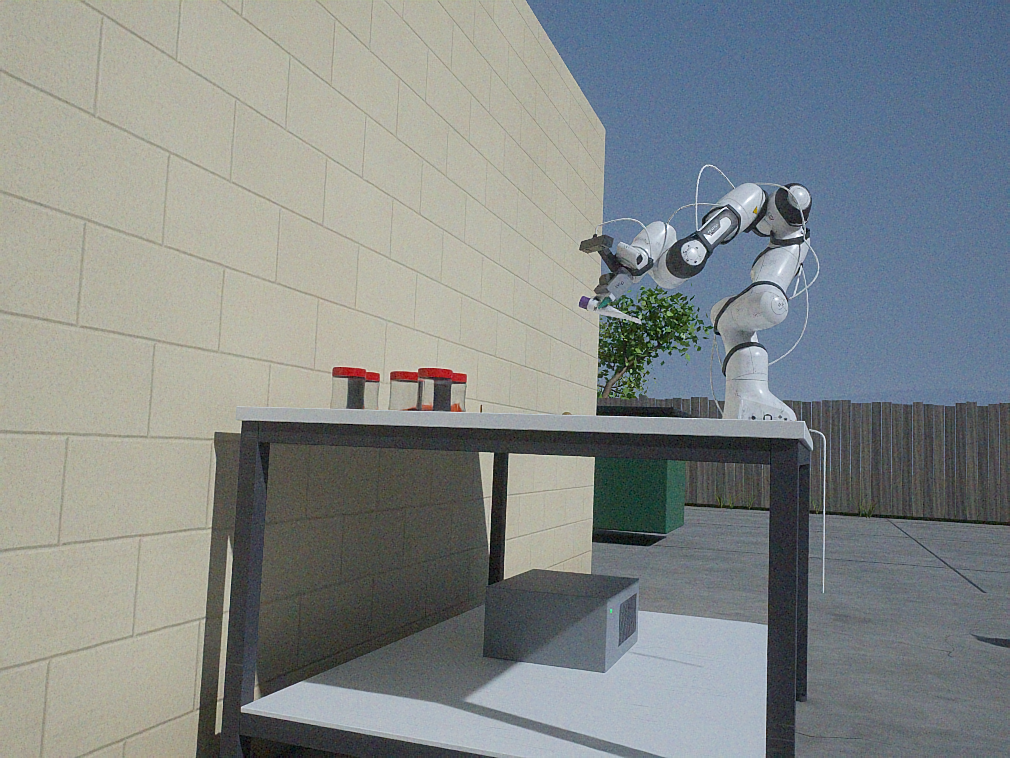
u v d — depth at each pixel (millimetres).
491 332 3654
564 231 4708
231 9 2004
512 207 3890
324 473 2411
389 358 2774
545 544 4439
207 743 1954
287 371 2235
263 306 2134
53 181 1540
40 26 1511
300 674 2309
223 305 1989
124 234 1701
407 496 2910
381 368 2723
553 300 4523
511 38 3850
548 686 2118
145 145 1751
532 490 4220
